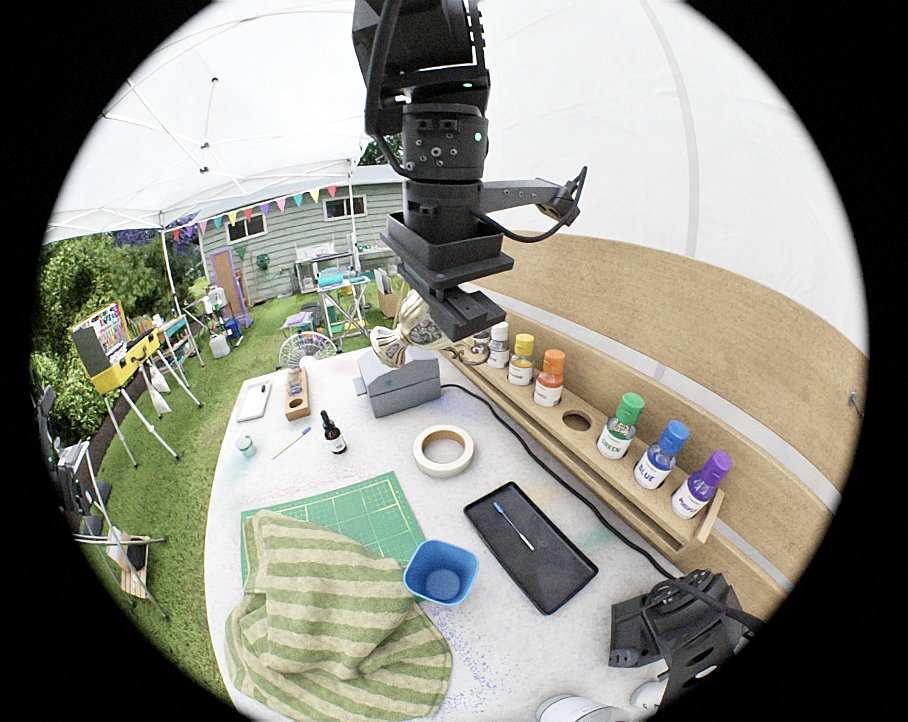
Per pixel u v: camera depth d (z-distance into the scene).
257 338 2.890
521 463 0.396
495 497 0.340
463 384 0.617
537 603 0.186
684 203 0.237
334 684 0.072
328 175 2.674
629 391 0.245
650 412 0.221
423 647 0.138
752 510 0.083
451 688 0.090
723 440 0.136
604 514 0.282
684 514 0.135
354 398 0.577
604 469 0.212
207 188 1.861
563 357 0.288
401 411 0.535
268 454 0.403
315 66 0.785
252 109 1.185
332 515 0.306
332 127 1.802
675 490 0.167
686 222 0.248
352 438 0.461
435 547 0.211
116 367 0.606
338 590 0.184
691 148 0.177
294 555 0.204
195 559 0.489
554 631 0.146
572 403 0.312
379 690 0.076
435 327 0.220
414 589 0.170
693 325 0.162
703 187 0.194
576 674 0.080
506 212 0.629
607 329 0.258
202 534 0.633
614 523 0.264
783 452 0.117
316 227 4.984
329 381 0.644
